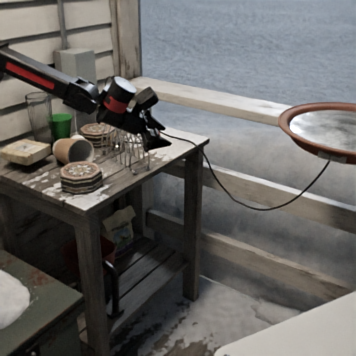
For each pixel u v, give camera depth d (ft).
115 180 4.482
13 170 4.667
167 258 6.408
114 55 5.937
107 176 4.563
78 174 4.220
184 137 5.541
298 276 5.741
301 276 5.714
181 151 5.151
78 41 5.386
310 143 3.569
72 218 4.226
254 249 6.080
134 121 3.678
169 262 6.277
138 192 6.767
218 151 7.358
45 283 4.040
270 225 6.458
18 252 5.317
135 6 5.930
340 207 5.055
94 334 4.793
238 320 6.265
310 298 6.154
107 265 5.093
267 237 6.461
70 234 6.159
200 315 6.341
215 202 6.985
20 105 4.962
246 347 2.195
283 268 5.831
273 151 6.886
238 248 6.147
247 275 6.648
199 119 10.590
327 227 6.045
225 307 6.491
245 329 6.117
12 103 4.822
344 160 3.520
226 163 7.194
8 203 5.004
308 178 6.381
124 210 6.216
